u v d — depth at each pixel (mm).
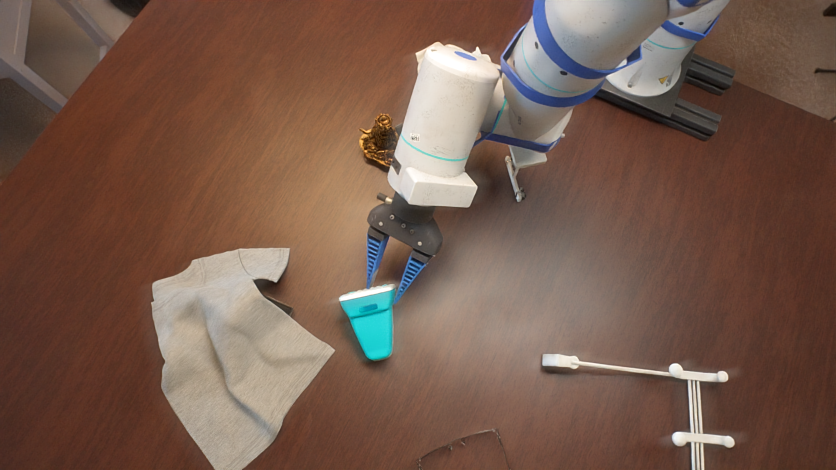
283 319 801
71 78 1964
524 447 773
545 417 787
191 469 760
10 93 1942
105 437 773
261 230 882
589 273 861
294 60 995
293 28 1020
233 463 760
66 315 833
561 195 906
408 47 1006
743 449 772
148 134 942
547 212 896
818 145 942
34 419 780
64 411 785
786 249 876
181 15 1030
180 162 924
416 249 735
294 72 986
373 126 866
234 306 746
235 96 968
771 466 764
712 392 799
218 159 926
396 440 775
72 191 904
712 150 937
